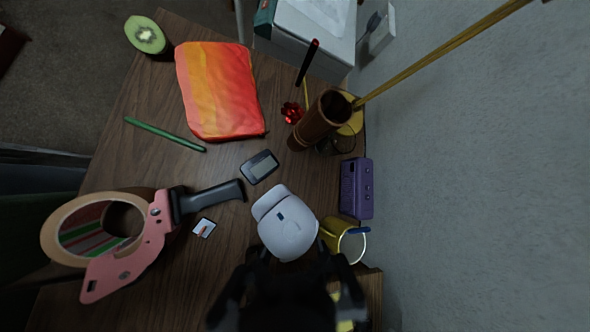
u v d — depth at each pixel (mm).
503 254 180
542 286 152
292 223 173
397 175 346
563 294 140
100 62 716
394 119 382
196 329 225
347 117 185
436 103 289
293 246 168
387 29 419
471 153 227
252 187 291
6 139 564
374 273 274
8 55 583
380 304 269
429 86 308
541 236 158
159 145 236
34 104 607
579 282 134
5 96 576
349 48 421
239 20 748
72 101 658
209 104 245
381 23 450
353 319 101
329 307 99
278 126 332
